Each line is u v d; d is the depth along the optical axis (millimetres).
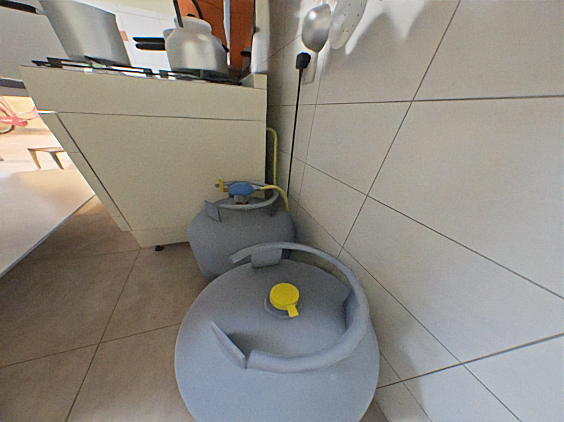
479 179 220
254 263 371
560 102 162
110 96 503
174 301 702
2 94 612
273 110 808
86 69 1773
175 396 472
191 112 578
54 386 476
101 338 580
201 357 258
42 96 468
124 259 877
